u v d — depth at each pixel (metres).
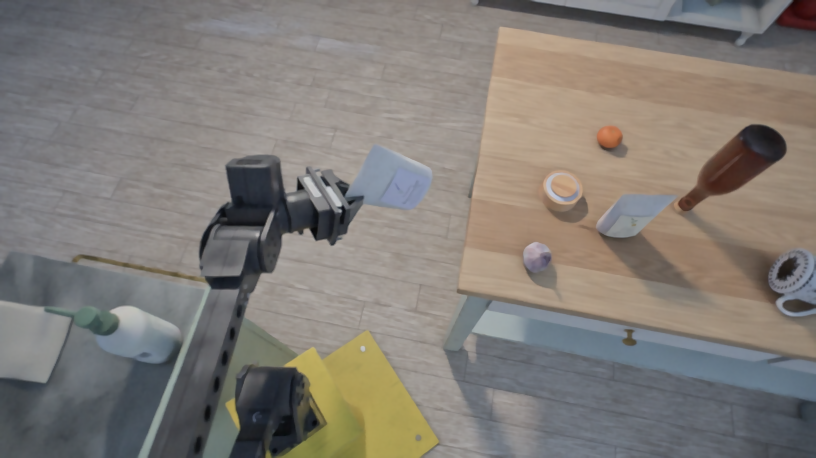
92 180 1.829
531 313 0.950
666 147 1.004
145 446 0.685
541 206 0.935
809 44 2.242
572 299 0.854
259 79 2.067
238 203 0.559
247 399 0.601
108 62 2.087
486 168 0.970
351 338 1.592
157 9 2.235
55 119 1.948
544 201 0.930
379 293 1.662
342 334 1.597
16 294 0.843
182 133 1.934
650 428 1.493
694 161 0.990
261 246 0.506
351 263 1.708
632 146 1.003
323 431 0.767
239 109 1.994
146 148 1.898
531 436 1.475
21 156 1.868
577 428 1.488
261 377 0.626
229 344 0.450
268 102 2.014
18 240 1.715
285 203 0.605
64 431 0.749
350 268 1.700
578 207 0.936
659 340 0.949
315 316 1.621
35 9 2.216
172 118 1.965
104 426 0.754
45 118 1.949
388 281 1.682
